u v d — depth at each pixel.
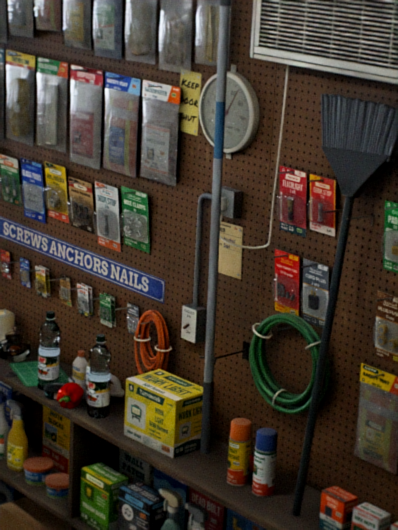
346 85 3.615
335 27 3.442
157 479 4.434
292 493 3.917
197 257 4.176
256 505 3.829
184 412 4.101
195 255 4.180
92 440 4.507
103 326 4.675
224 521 4.198
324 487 3.924
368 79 3.551
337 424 3.842
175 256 4.303
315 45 3.551
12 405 4.839
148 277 4.428
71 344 4.850
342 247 3.609
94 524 4.465
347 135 3.578
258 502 3.848
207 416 4.033
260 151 3.918
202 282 4.217
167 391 4.134
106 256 4.598
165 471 4.061
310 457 3.952
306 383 3.916
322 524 3.698
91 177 4.595
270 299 3.982
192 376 4.329
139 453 4.152
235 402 4.181
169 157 4.195
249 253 4.024
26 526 4.792
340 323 3.770
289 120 3.805
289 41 3.623
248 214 4.000
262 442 3.840
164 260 4.350
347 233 3.605
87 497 4.473
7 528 4.894
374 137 3.503
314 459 3.939
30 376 4.737
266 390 3.952
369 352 3.700
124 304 4.559
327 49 3.476
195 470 4.040
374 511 3.566
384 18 3.353
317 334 3.802
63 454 4.860
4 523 4.904
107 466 4.498
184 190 4.216
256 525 4.069
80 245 4.709
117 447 4.594
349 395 3.786
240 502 3.843
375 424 3.673
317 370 3.684
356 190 3.555
